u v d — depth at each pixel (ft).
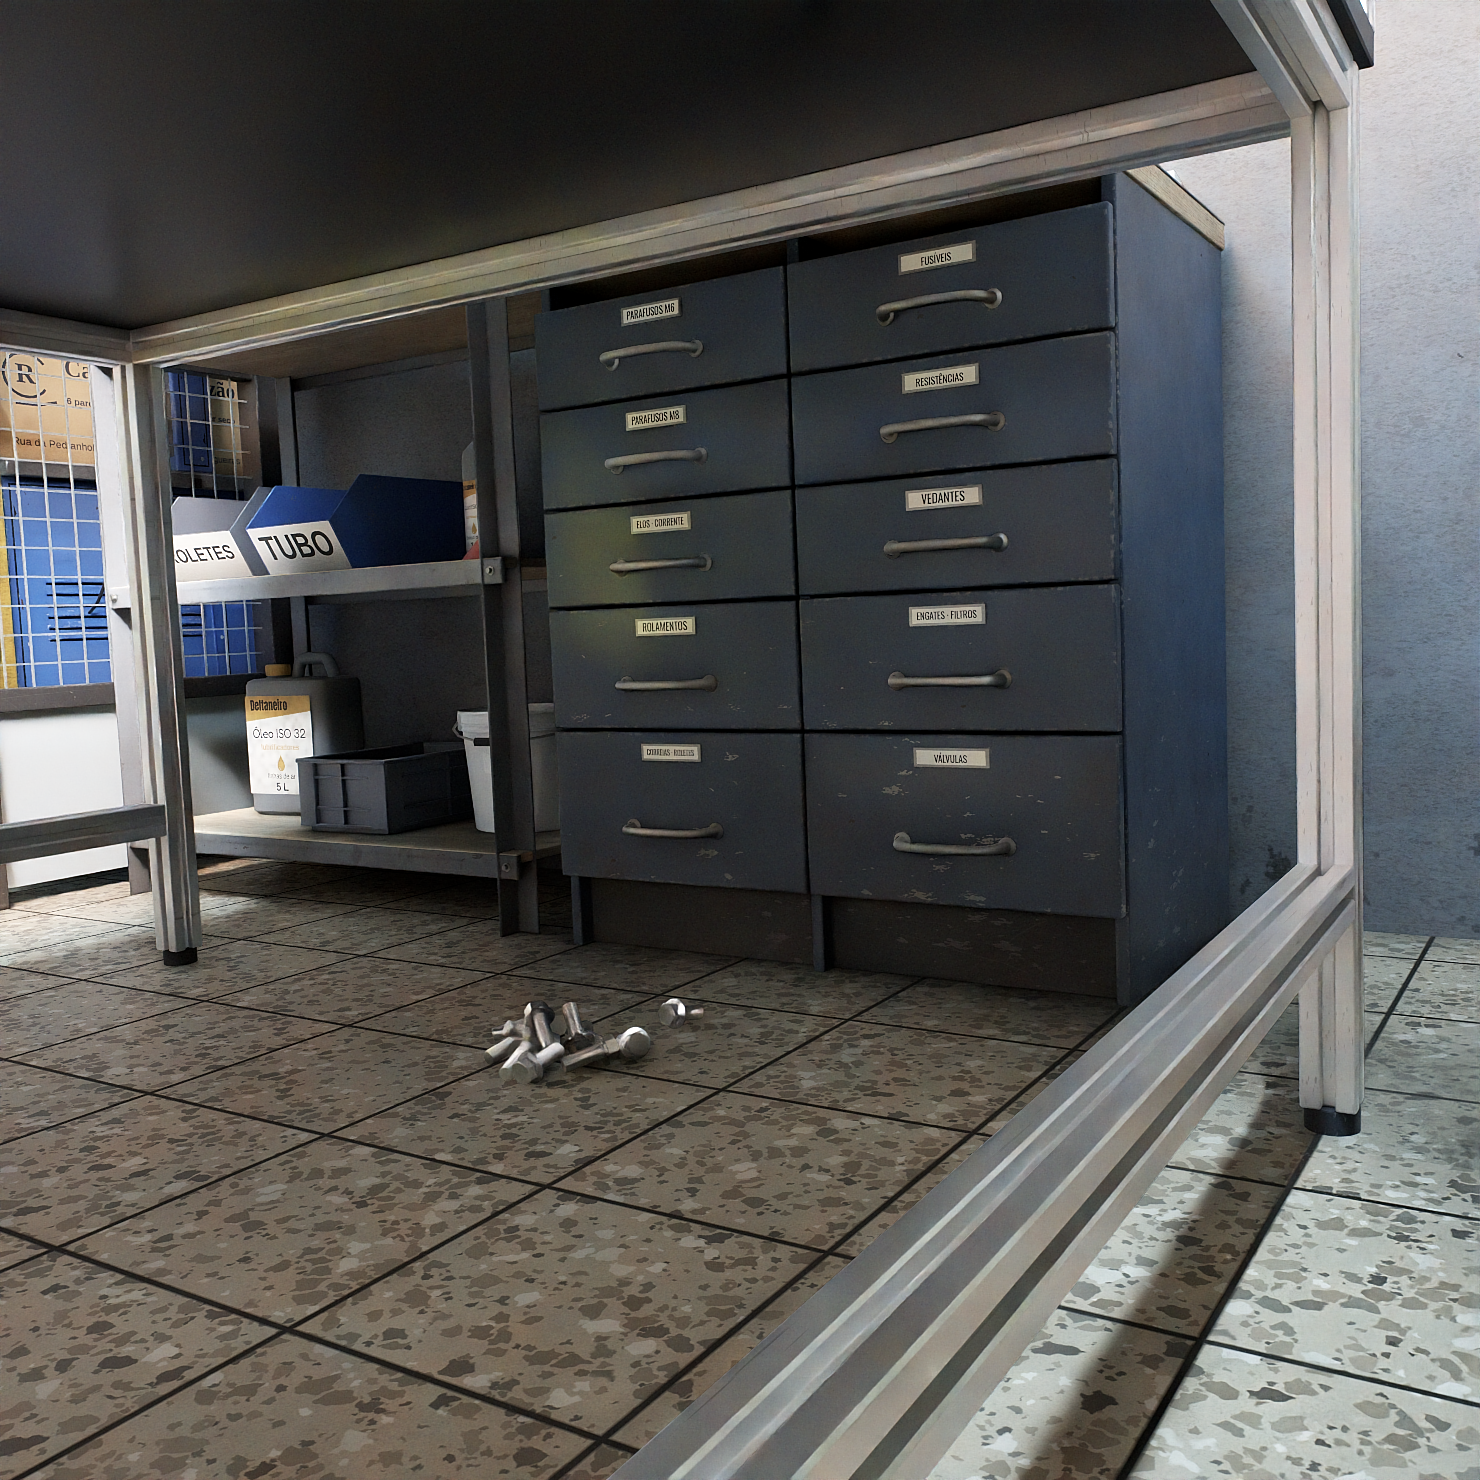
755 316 5.469
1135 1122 1.941
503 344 6.378
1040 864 5.044
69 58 3.213
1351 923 3.639
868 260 5.192
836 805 5.470
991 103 3.736
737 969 5.756
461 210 4.489
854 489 5.307
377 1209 3.490
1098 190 5.032
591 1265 3.135
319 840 7.183
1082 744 4.921
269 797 8.271
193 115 3.590
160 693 6.124
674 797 5.882
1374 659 5.859
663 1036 4.860
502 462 6.443
